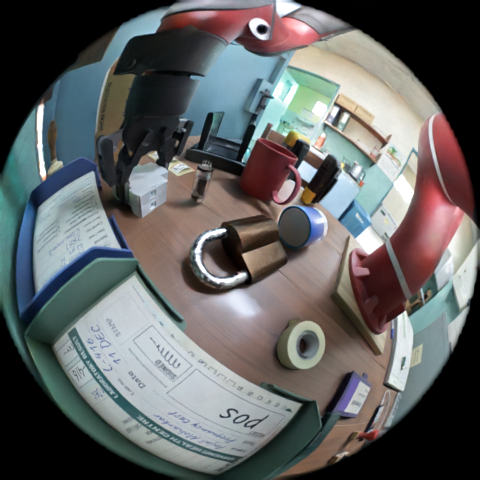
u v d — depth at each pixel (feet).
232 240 0.542
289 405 0.240
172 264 0.499
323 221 0.669
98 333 0.224
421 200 0.290
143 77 0.167
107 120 0.421
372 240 8.998
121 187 0.473
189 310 0.426
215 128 1.026
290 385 0.331
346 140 4.471
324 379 0.351
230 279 0.478
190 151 0.916
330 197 5.386
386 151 3.249
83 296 0.226
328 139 5.030
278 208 0.938
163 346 0.291
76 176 0.456
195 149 0.923
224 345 0.390
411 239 0.377
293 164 0.760
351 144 4.411
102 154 0.278
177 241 0.561
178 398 0.204
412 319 1.389
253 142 6.071
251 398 0.251
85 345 0.175
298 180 0.718
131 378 0.192
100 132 0.449
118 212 0.535
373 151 3.447
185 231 0.602
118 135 0.295
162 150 0.550
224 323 0.435
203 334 0.393
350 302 0.586
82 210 0.399
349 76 1.927
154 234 0.543
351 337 0.514
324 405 0.251
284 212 0.717
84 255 0.228
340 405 0.206
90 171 0.536
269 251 0.574
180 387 0.230
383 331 0.481
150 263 0.470
